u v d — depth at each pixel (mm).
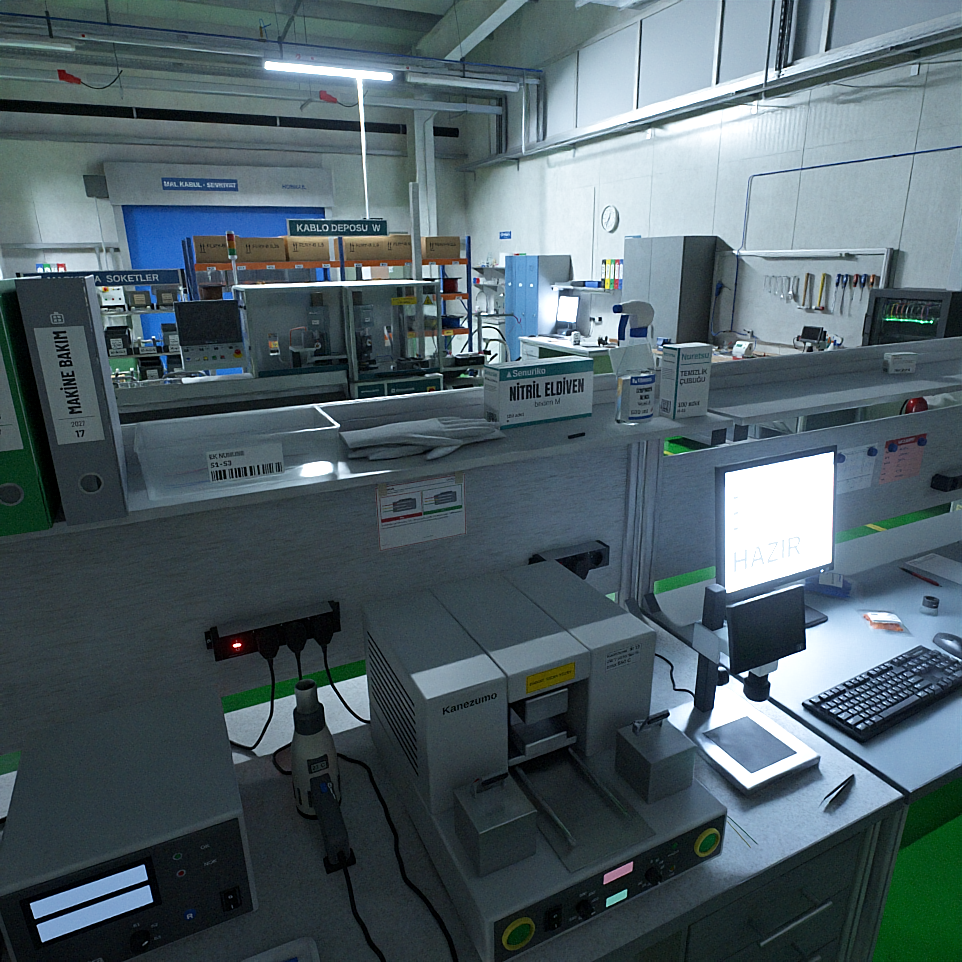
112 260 9315
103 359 955
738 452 1873
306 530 1387
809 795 1202
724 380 1740
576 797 1059
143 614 1290
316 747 1133
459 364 5297
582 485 1666
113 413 984
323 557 1420
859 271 5314
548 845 978
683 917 993
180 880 918
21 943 844
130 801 953
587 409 1449
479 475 1530
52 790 975
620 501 1735
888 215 5084
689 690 1444
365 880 1054
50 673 1246
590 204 8343
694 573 3960
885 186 5070
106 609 1258
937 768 1258
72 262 9265
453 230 11478
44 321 828
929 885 1983
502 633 1137
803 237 5761
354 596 1477
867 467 2147
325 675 3052
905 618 1775
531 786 1062
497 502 1571
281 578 1392
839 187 5400
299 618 1382
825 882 1209
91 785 983
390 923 984
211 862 931
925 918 1884
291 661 1455
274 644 1349
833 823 1142
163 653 1328
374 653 1204
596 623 1162
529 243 9767
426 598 1259
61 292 828
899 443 2186
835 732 1359
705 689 1373
